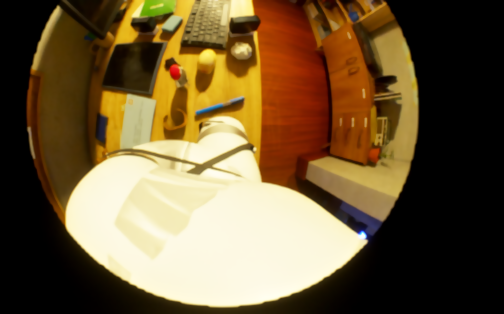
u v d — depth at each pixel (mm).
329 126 1203
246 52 328
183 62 348
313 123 1179
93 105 311
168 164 79
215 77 354
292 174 1133
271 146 1126
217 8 351
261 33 1176
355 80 658
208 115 347
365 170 438
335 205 688
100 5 124
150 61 331
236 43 336
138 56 328
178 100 342
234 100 343
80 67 245
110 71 316
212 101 350
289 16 1238
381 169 299
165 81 342
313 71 1213
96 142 306
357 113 655
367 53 459
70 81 203
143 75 327
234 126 172
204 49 355
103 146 309
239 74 360
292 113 1159
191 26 331
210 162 104
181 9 356
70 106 215
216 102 351
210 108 337
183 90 333
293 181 1132
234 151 122
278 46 1184
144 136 322
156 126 334
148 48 332
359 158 562
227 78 356
